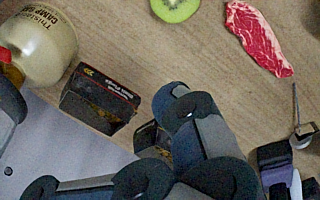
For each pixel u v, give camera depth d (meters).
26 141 0.382
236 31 0.263
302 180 0.465
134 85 0.358
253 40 0.264
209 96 0.061
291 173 0.323
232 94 0.332
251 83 0.313
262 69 0.296
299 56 0.272
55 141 0.407
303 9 0.235
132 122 0.412
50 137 0.403
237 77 0.312
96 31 0.315
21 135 0.380
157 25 0.292
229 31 0.276
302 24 0.246
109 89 0.341
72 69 0.365
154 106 0.077
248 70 0.302
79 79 0.326
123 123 0.366
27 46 0.254
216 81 0.323
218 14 0.267
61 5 0.302
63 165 0.397
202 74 0.321
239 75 0.310
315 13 0.233
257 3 0.247
